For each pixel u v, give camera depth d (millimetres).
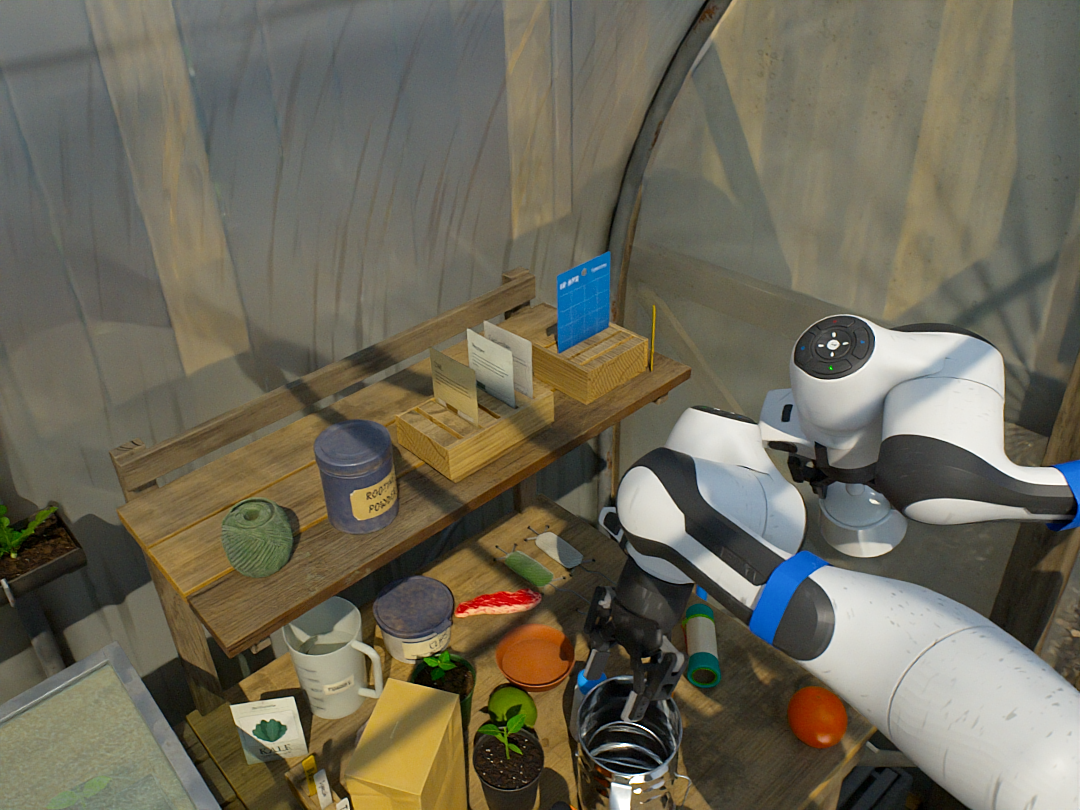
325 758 1272
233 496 1111
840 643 650
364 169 1230
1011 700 559
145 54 1291
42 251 988
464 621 1464
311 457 1165
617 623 994
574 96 1437
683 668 943
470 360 1168
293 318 1374
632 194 1744
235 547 958
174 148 977
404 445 1150
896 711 613
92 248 1032
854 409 841
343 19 1466
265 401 1187
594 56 1376
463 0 1053
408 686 967
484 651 1408
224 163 1047
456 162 1358
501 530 1639
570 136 1894
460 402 1107
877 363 807
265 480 1132
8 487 1402
